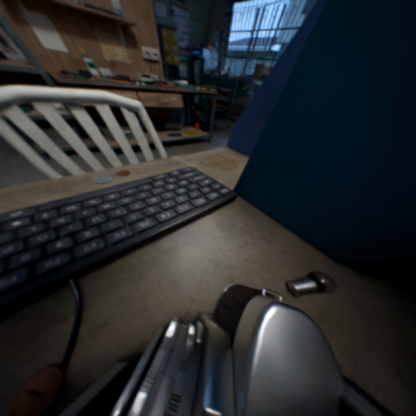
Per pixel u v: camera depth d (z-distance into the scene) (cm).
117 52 121.1
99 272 11.9
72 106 30.7
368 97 7.3
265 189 16.7
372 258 12.0
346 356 9.8
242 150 34.0
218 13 266.3
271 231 17.5
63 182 19.6
